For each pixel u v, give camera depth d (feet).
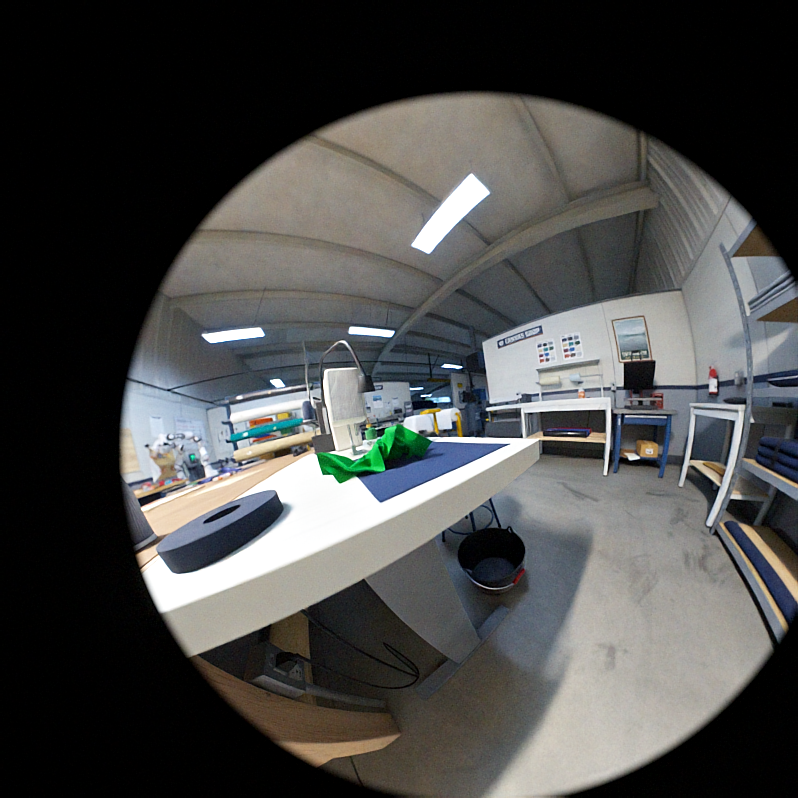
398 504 0.371
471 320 15.470
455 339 21.100
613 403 5.788
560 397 7.503
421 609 0.637
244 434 3.114
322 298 5.975
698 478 2.841
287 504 0.352
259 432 3.710
